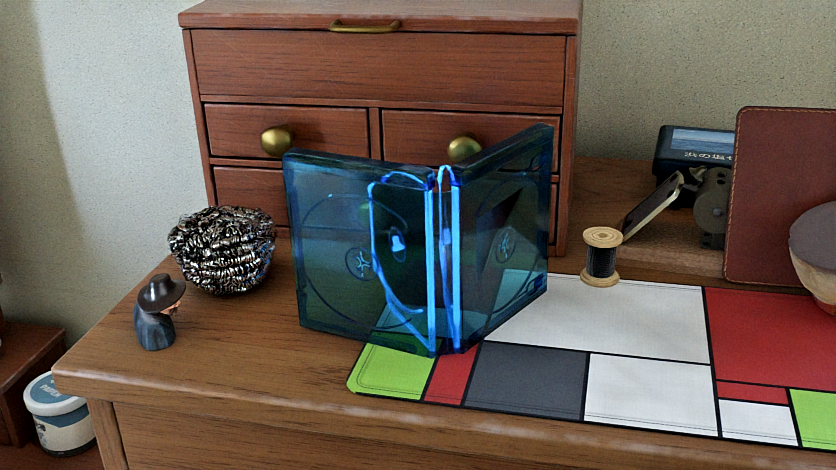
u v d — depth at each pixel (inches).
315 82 27.13
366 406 21.42
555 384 21.89
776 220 25.40
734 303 25.16
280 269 28.03
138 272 46.91
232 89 27.84
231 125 28.45
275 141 27.17
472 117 26.60
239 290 26.51
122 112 42.43
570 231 29.93
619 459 20.02
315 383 22.35
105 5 39.95
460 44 25.61
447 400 21.43
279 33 26.62
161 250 45.82
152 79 41.16
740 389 21.44
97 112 42.79
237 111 28.17
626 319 24.56
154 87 41.34
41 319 50.42
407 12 25.75
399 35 25.87
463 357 23.10
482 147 26.99
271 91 27.59
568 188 27.04
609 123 36.76
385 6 26.66
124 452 25.28
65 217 46.40
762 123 24.77
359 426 21.50
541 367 22.58
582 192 32.93
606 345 23.41
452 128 26.90
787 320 24.23
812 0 32.57
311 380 22.47
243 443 23.69
